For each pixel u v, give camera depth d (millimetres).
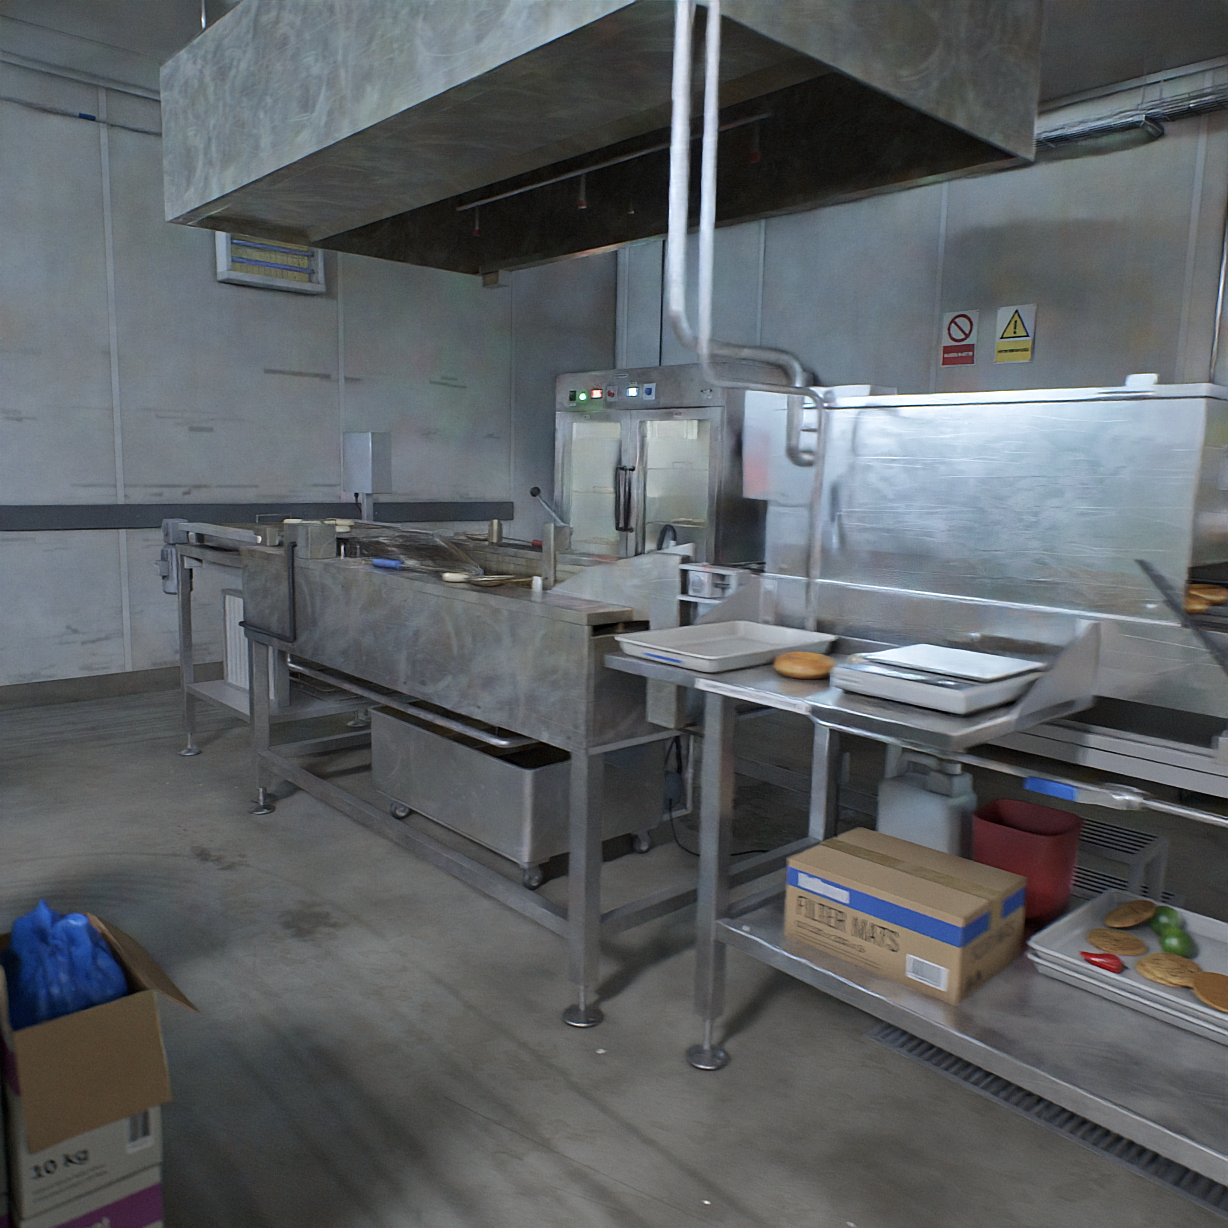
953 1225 1662
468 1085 2005
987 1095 2012
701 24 1790
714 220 3087
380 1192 1706
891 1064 2111
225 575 5484
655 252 6796
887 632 1679
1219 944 1928
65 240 4777
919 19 2041
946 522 1594
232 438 5419
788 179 2934
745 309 6260
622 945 2606
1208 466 1349
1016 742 1547
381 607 2722
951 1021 1683
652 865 3135
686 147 1475
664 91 2113
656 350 6861
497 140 2460
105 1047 1307
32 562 4848
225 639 4106
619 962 2517
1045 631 1479
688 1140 1857
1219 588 1705
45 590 4901
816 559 1720
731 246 6303
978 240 5108
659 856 3208
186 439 5260
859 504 1711
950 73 2138
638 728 2227
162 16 4090
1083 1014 1715
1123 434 1386
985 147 2490
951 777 2197
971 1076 2177
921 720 1236
